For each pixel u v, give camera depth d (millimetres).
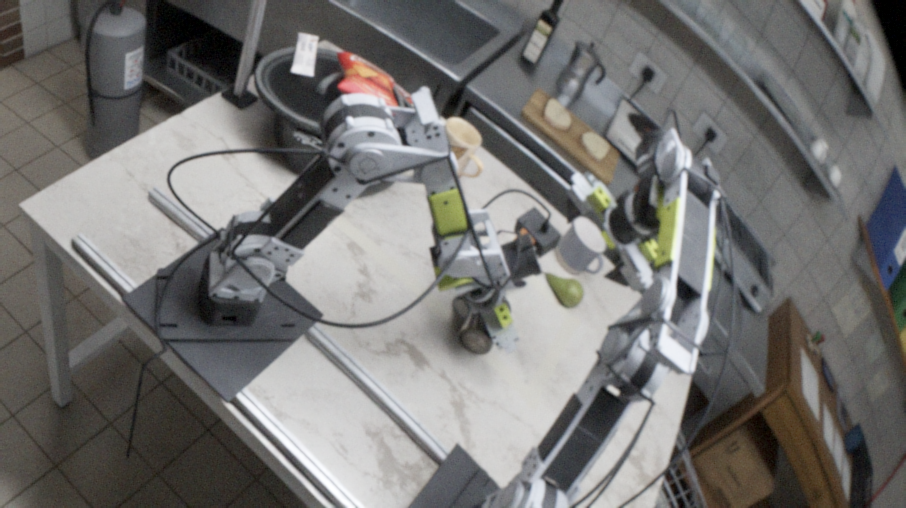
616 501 732
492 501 644
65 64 2650
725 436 1084
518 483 588
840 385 681
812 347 757
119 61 1869
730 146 937
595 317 926
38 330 1911
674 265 405
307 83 1043
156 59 2346
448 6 1524
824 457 607
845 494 509
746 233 916
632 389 456
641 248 582
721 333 855
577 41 1148
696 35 871
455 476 758
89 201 1059
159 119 2434
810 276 767
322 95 1017
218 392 839
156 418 1754
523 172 1226
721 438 1104
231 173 1096
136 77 1964
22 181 2249
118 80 1939
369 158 566
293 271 978
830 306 695
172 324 888
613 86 1235
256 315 862
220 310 845
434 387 862
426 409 843
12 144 2359
